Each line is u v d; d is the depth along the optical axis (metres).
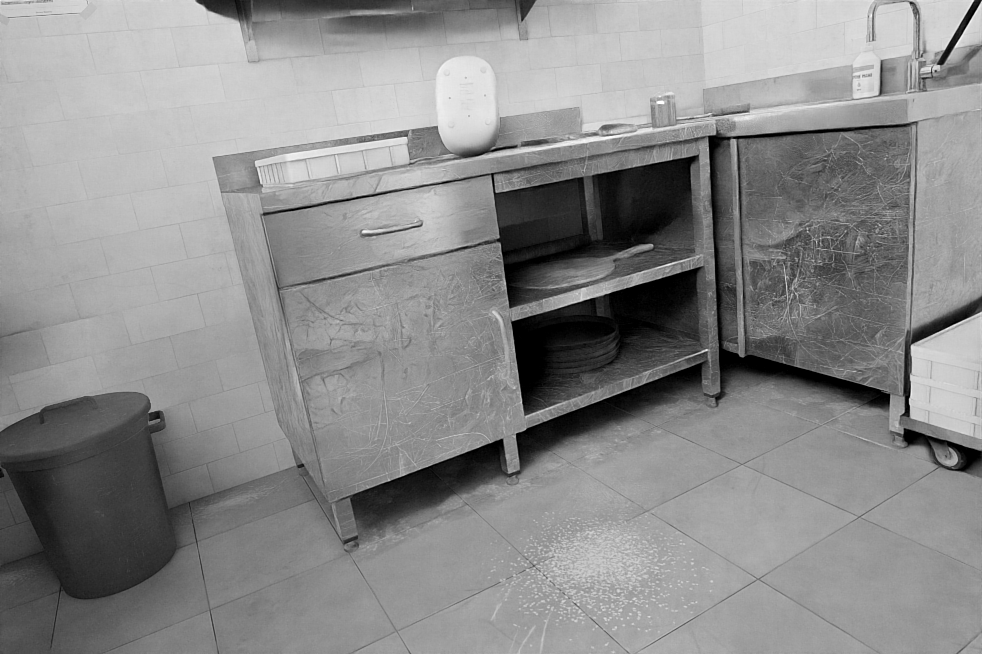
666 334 2.216
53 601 1.566
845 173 1.599
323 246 1.398
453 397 1.614
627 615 1.266
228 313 1.926
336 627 1.349
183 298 1.861
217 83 1.803
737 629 1.190
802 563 1.333
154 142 1.756
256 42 1.831
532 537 1.557
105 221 1.735
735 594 1.277
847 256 1.650
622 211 2.382
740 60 2.460
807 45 2.210
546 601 1.337
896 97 1.427
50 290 1.703
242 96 1.839
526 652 1.212
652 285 2.339
